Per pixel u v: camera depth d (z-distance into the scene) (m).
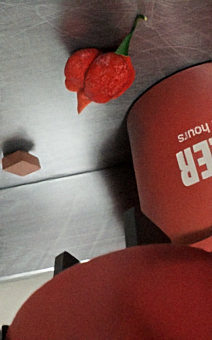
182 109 0.301
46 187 0.454
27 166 0.375
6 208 0.443
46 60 0.268
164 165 0.303
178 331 0.077
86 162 0.442
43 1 0.217
